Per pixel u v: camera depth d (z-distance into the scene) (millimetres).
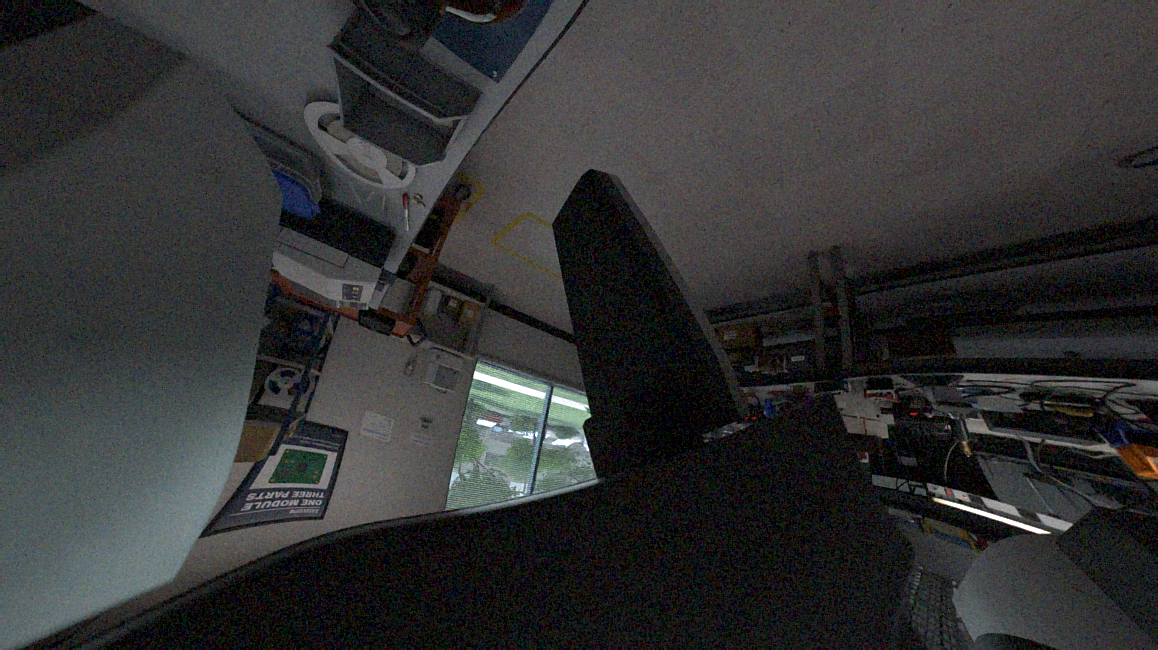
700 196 1653
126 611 1808
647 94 1160
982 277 1428
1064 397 1135
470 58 313
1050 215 1332
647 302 56
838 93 976
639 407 51
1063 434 1321
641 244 61
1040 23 868
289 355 2221
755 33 873
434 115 315
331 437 2328
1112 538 125
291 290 1471
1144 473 1294
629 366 60
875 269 1797
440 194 568
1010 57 910
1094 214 1333
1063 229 1394
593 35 965
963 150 1100
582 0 252
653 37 939
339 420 2398
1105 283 1422
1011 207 1297
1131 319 1645
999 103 990
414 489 2703
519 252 2526
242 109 435
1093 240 1447
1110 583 124
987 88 958
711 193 1613
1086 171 1182
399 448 2695
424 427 2863
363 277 658
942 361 1185
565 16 265
